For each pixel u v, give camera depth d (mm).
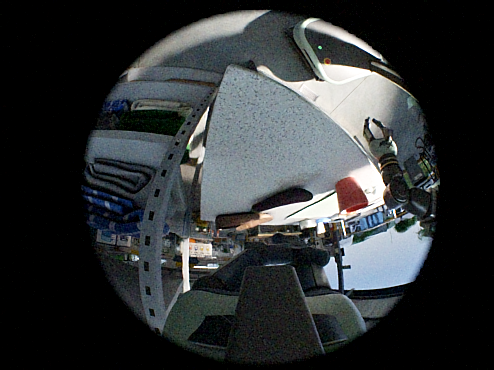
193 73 479
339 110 864
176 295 216
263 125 163
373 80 465
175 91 330
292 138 187
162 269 7326
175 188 345
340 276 2875
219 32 285
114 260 210
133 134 151
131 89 208
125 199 169
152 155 202
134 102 257
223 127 160
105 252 1209
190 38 264
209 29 243
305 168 265
